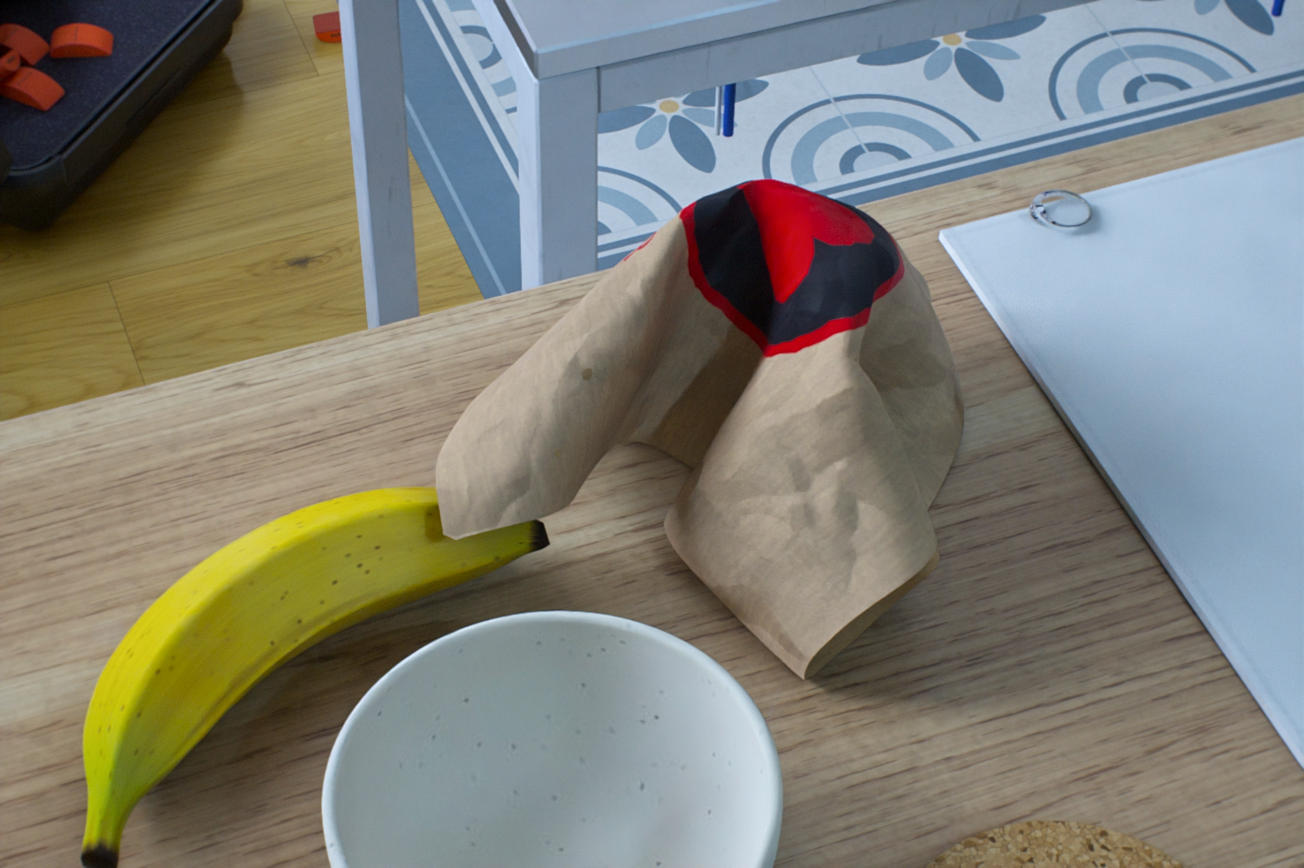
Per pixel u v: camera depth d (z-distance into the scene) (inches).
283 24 89.18
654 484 31.97
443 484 29.53
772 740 26.61
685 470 32.14
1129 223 35.24
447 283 80.26
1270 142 36.77
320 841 28.21
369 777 27.22
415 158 84.28
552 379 29.74
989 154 84.95
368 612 29.76
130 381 77.05
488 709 28.23
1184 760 29.18
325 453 32.23
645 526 31.48
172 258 80.83
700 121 85.86
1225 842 28.41
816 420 29.43
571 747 28.47
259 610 28.81
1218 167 36.09
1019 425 32.79
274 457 32.17
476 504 29.29
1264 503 31.69
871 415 29.33
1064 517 31.71
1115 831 28.21
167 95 84.73
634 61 41.39
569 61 40.79
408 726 27.68
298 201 82.80
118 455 32.14
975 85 87.44
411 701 27.59
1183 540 31.25
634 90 41.79
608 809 28.24
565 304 34.18
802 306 29.92
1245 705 29.74
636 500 31.78
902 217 35.51
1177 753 29.25
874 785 28.86
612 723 28.35
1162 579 31.04
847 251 30.02
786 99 86.74
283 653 28.86
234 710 29.43
